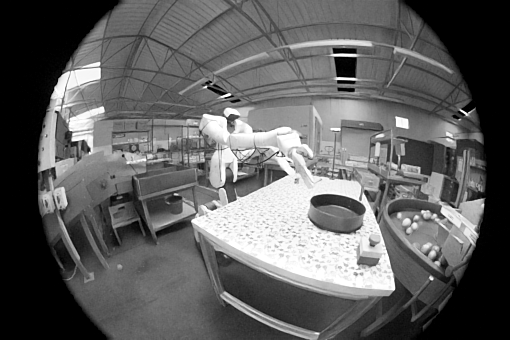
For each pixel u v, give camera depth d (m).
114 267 0.588
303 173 0.531
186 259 1.072
